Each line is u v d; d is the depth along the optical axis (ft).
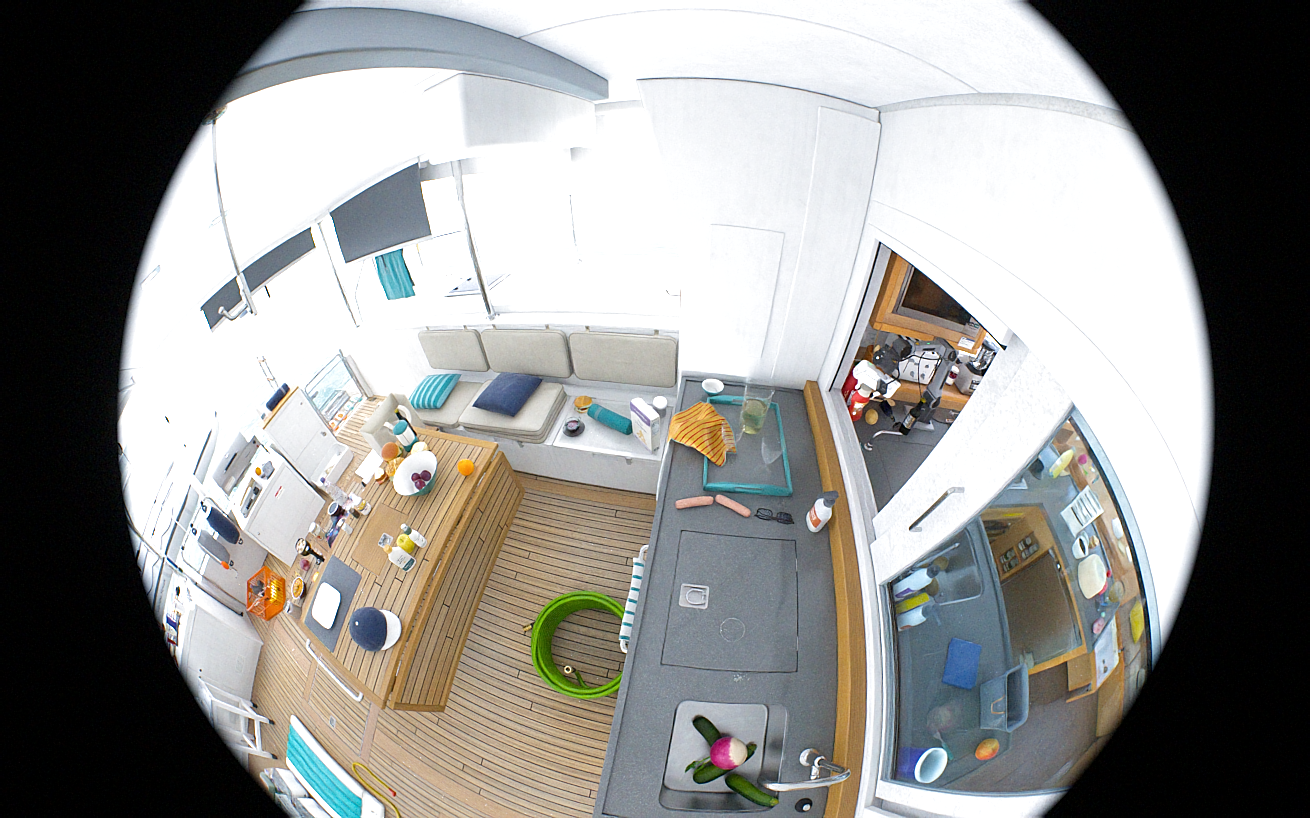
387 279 5.872
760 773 1.659
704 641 2.299
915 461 3.594
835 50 0.934
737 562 2.819
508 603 4.950
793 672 2.085
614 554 5.811
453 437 4.671
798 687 1.934
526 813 2.084
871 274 2.866
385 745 2.206
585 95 2.014
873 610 2.077
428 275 9.005
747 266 3.498
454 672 3.047
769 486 3.237
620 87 2.432
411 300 7.578
